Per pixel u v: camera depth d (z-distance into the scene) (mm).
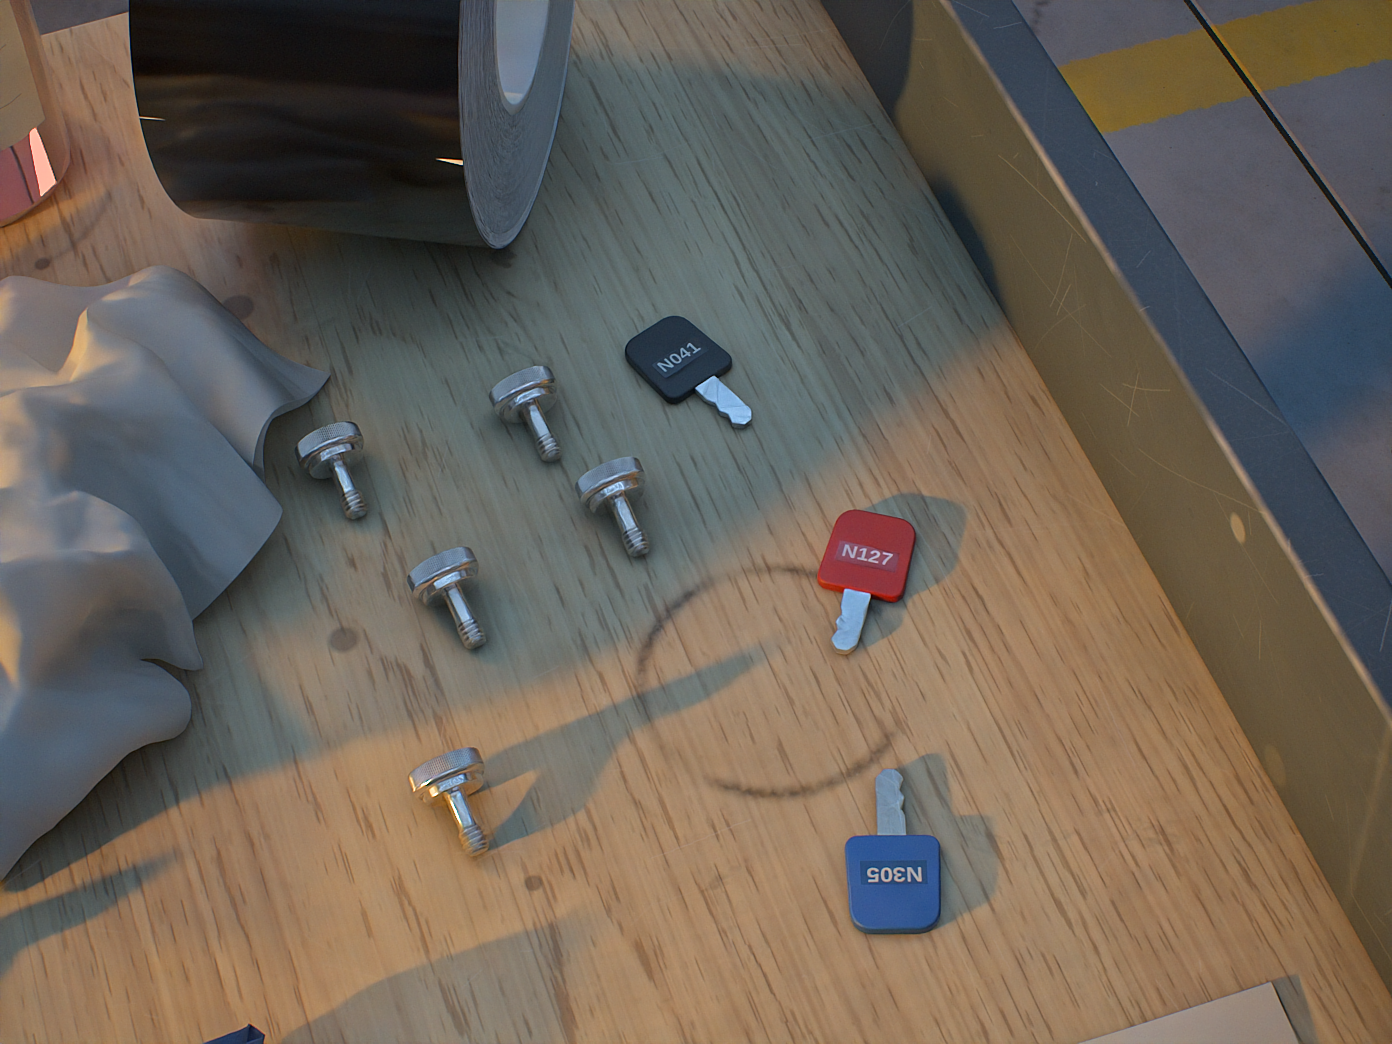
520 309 638
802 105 684
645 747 554
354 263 650
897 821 538
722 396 615
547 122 666
